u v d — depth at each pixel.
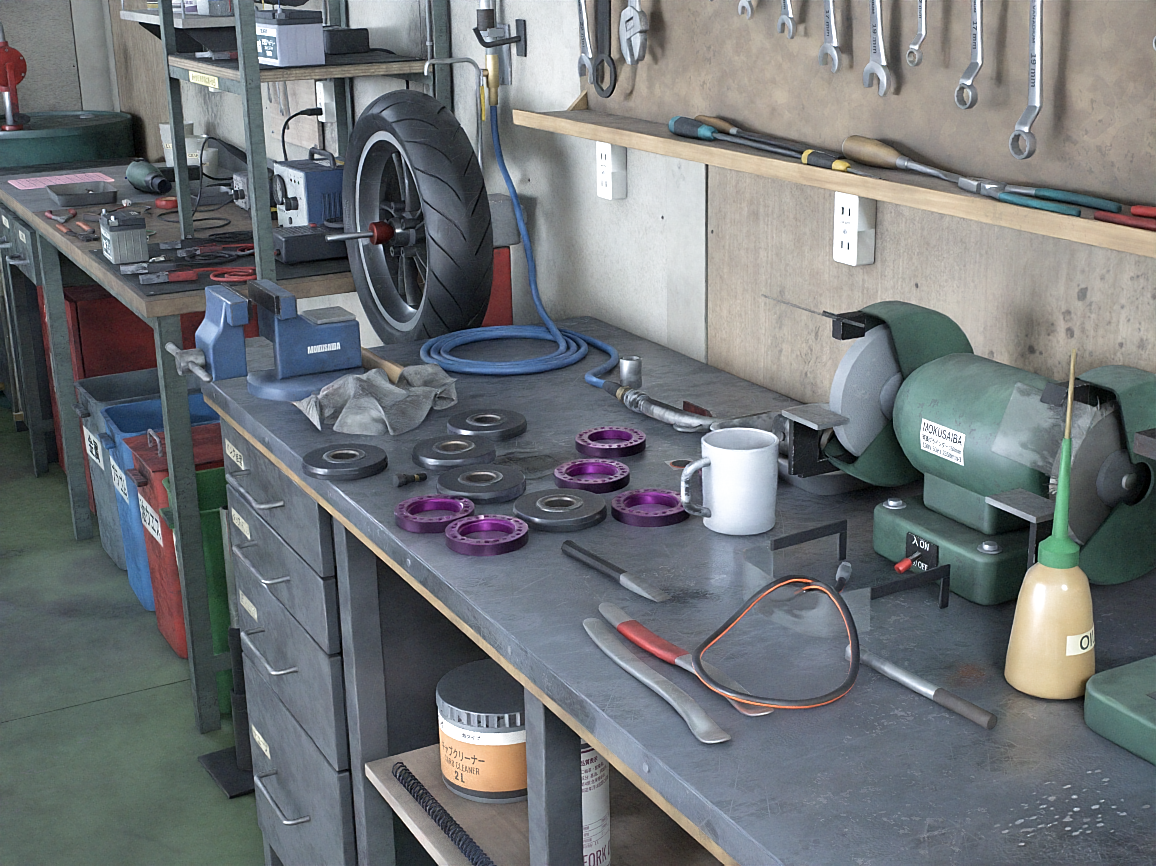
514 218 2.663
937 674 1.310
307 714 2.094
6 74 4.843
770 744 1.204
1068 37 1.536
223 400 2.182
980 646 1.359
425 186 2.423
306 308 3.917
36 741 2.996
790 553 1.571
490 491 1.721
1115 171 1.510
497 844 1.791
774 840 1.077
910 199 1.597
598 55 2.283
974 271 1.742
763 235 2.094
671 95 2.198
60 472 4.520
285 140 3.794
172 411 2.819
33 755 2.944
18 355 4.455
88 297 3.946
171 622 3.323
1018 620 1.271
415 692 2.031
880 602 1.452
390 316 2.675
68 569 3.817
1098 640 1.366
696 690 1.292
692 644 1.375
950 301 1.785
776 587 1.381
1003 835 1.077
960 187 1.615
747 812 1.112
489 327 2.456
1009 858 1.050
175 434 2.833
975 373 1.472
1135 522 1.359
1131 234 1.349
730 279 2.183
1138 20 1.457
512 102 2.701
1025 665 1.266
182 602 2.963
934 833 1.081
